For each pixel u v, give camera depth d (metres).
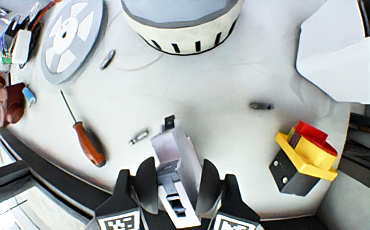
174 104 0.157
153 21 0.088
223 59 0.140
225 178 0.084
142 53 0.157
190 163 0.111
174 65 0.151
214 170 0.077
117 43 0.161
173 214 0.076
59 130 0.201
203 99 0.150
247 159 0.148
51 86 0.196
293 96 0.128
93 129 0.183
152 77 0.158
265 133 0.140
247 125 0.144
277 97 0.133
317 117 0.122
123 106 0.169
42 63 0.179
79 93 0.182
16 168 0.150
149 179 0.069
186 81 0.151
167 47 0.123
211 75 0.145
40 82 0.205
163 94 0.158
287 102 0.131
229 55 0.138
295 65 0.122
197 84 0.149
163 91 0.157
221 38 0.118
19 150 0.210
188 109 0.154
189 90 0.152
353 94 0.066
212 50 0.141
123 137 0.174
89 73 0.174
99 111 0.177
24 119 0.237
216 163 0.155
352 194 0.070
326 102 0.117
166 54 0.151
